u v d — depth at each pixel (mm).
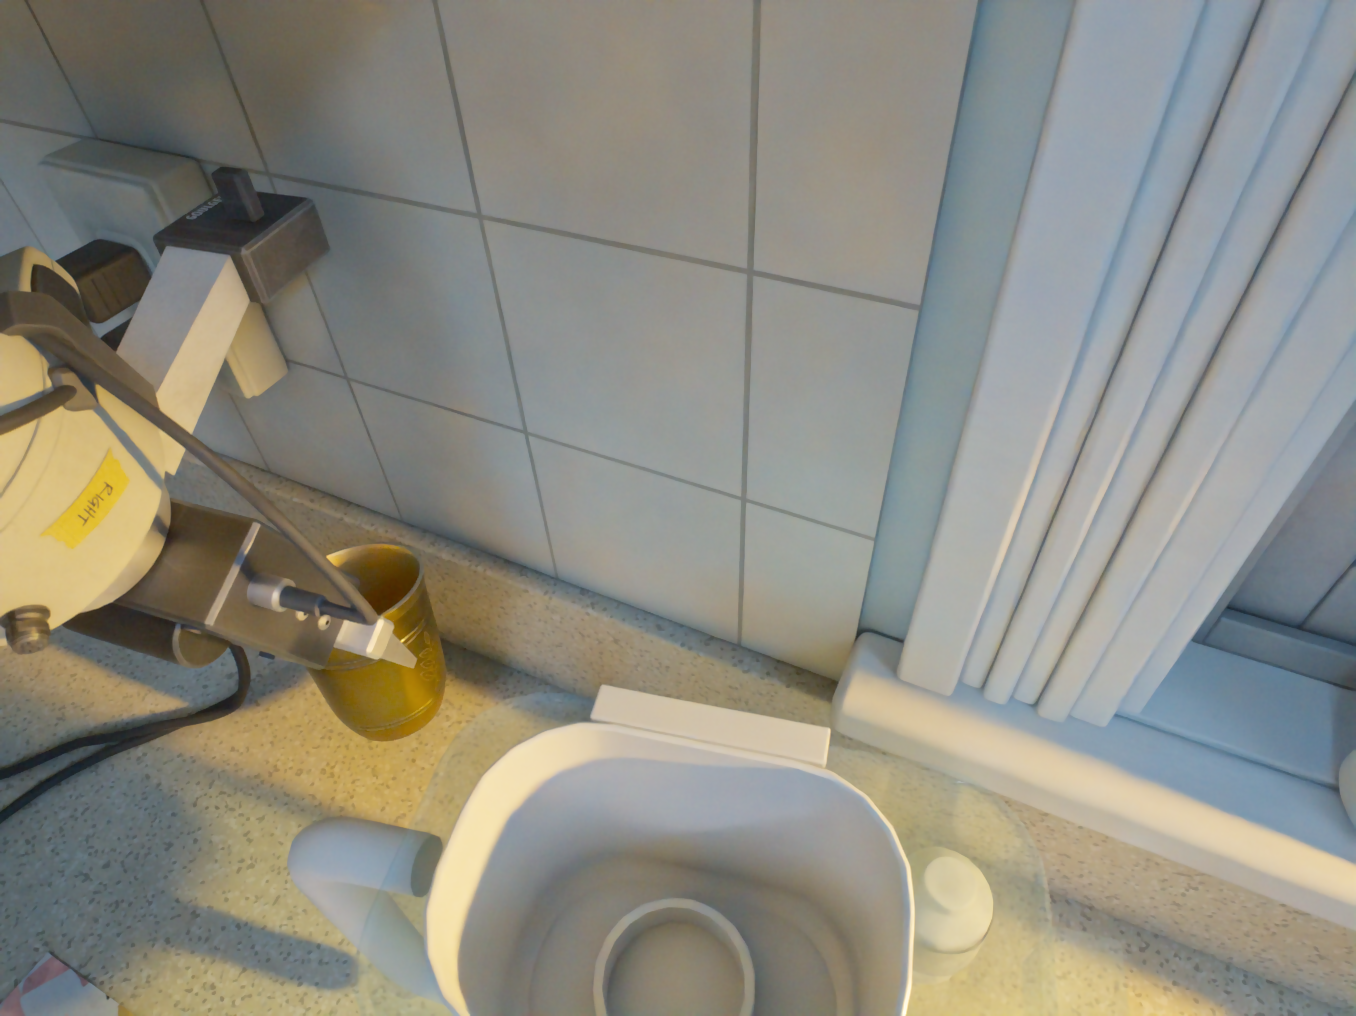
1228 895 366
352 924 289
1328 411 231
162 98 345
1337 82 173
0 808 484
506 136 282
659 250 286
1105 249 206
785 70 227
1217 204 193
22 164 424
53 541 218
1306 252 192
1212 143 187
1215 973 401
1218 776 326
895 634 380
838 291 266
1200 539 262
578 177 281
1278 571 341
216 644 302
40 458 209
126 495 236
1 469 200
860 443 304
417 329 372
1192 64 181
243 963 421
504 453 406
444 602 519
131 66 340
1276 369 217
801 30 219
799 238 260
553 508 419
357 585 332
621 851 310
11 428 195
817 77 225
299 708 526
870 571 357
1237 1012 389
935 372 280
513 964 287
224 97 328
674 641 433
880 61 215
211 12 302
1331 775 324
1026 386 241
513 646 517
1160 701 350
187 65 326
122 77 347
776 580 378
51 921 438
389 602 472
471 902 241
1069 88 186
